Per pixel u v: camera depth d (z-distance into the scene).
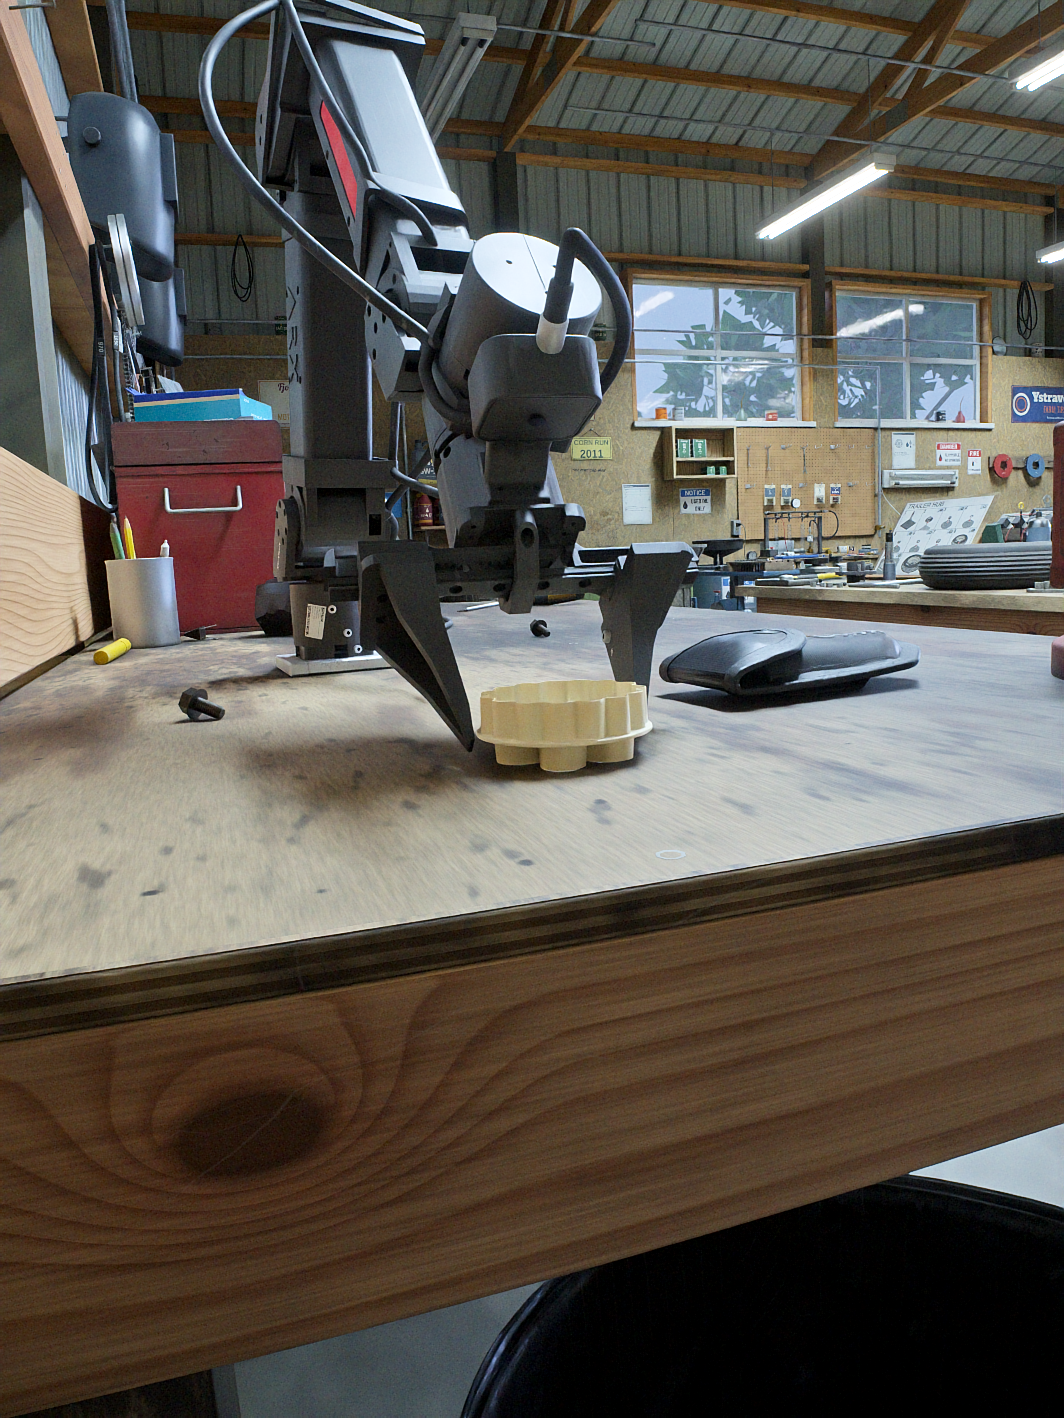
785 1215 0.625
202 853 0.280
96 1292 0.206
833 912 0.254
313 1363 1.211
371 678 0.692
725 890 0.244
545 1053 0.233
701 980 0.244
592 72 5.904
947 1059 0.274
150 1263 0.209
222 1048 0.208
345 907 0.231
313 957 0.213
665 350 6.899
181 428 1.234
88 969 0.200
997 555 2.480
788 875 0.249
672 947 0.240
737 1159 0.255
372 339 0.513
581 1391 0.557
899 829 0.270
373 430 6.247
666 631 0.967
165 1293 0.211
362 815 0.315
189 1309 0.213
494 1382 0.482
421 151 0.553
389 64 0.583
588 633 0.988
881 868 0.258
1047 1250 0.579
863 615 2.944
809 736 0.408
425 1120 0.225
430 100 4.221
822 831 0.273
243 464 1.264
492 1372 0.491
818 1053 0.259
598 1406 0.568
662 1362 0.600
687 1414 0.618
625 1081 0.241
